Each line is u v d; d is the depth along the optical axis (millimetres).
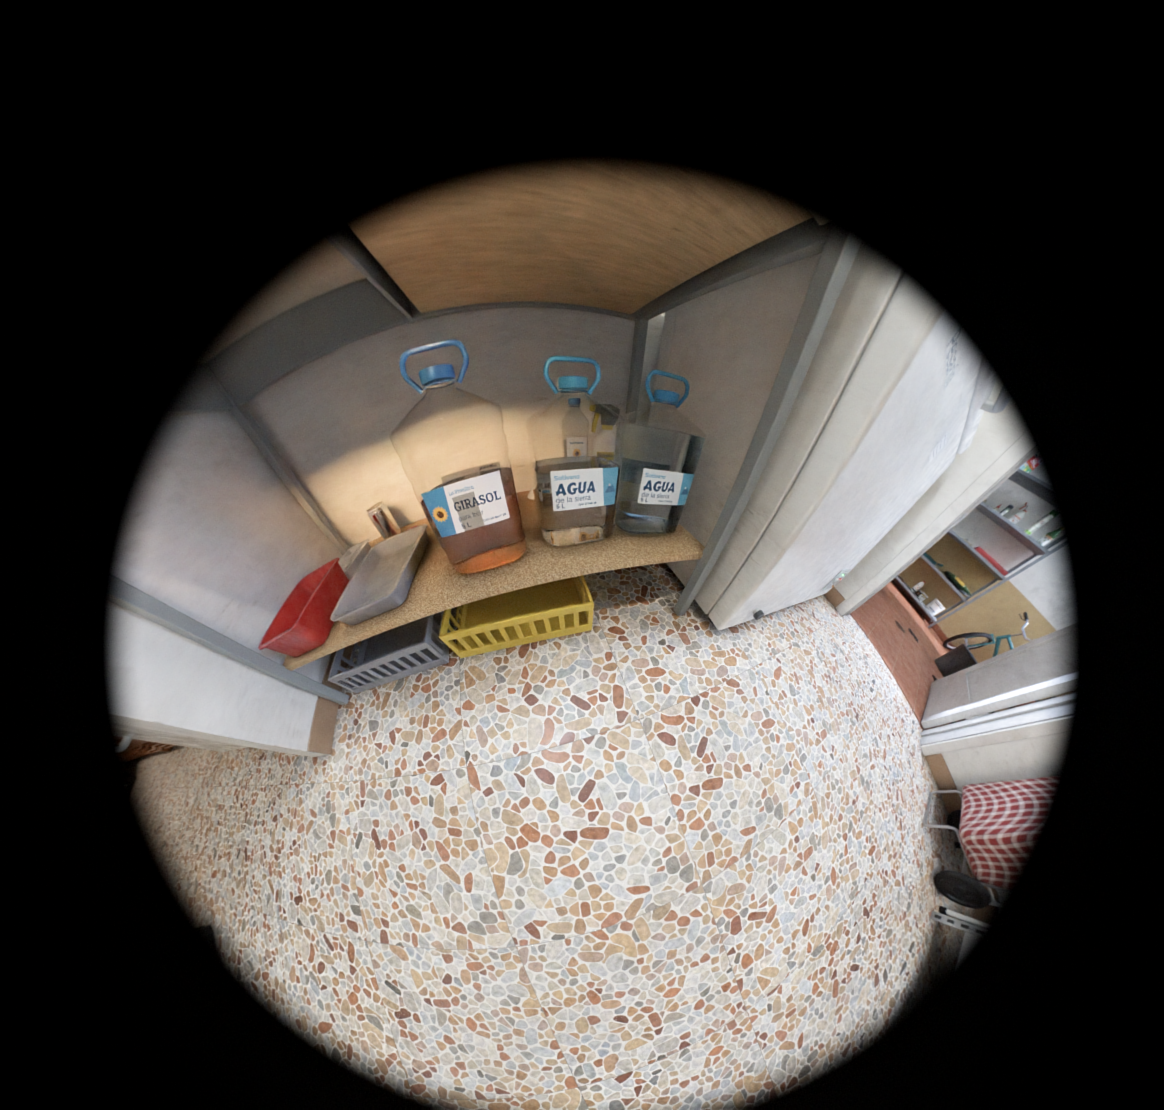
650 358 306
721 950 150
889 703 418
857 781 299
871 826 216
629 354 294
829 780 320
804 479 189
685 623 581
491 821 310
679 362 247
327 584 264
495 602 593
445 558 386
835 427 107
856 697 445
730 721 430
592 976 139
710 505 406
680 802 341
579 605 456
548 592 617
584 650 523
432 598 321
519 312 161
